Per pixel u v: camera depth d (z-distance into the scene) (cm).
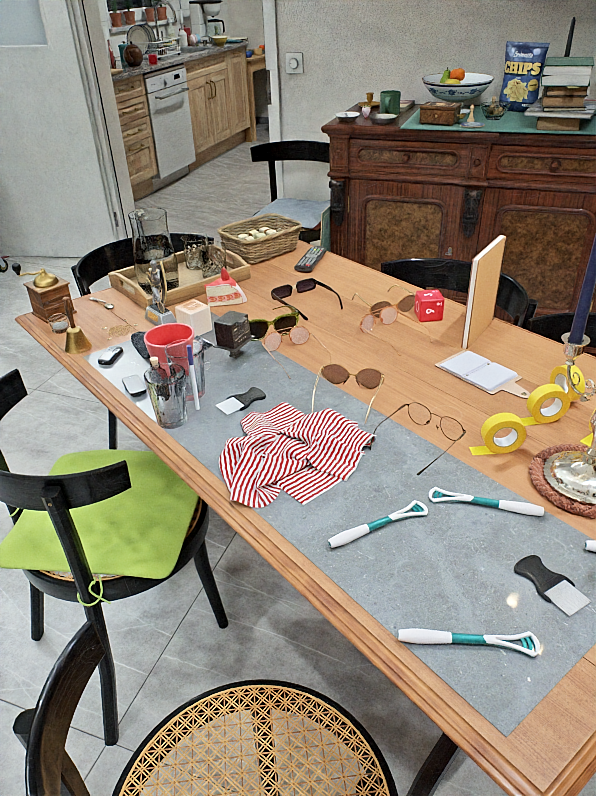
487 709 77.7
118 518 145.2
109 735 150.4
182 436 124.7
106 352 150.7
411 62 295.9
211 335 158.7
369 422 126.5
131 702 160.7
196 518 149.3
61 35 340.4
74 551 123.1
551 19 269.5
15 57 349.1
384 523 102.1
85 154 373.4
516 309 175.1
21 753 151.4
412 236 287.2
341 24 297.9
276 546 100.5
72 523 120.5
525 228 268.4
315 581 94.5
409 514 103.8
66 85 353.8
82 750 151.4
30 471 236.1
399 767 145.7
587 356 144.6
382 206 284.7
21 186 388.7
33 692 163.9
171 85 509.7
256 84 717.6
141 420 129.8
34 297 166.4
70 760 87.0
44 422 261.6
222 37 586.1
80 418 263.1
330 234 301.3
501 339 152.4
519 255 275.1
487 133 250.1
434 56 291.4
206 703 112.0
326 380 139.8
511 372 138.4
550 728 75.8
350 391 136.0
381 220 288.3
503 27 276.7
